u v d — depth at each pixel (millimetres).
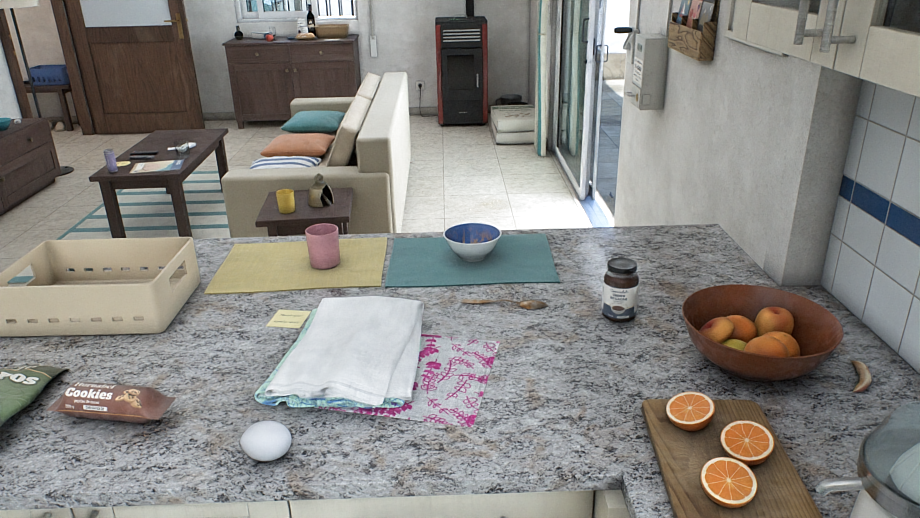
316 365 1311
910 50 812
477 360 1394
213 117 7355
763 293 1437
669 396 1273
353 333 1414
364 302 1501
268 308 1614
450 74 6921
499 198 4956
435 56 7164
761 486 1039
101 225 4627
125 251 1712
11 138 4885
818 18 1008
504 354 1414
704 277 1711
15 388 1267
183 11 6435
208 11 6937
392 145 3644
